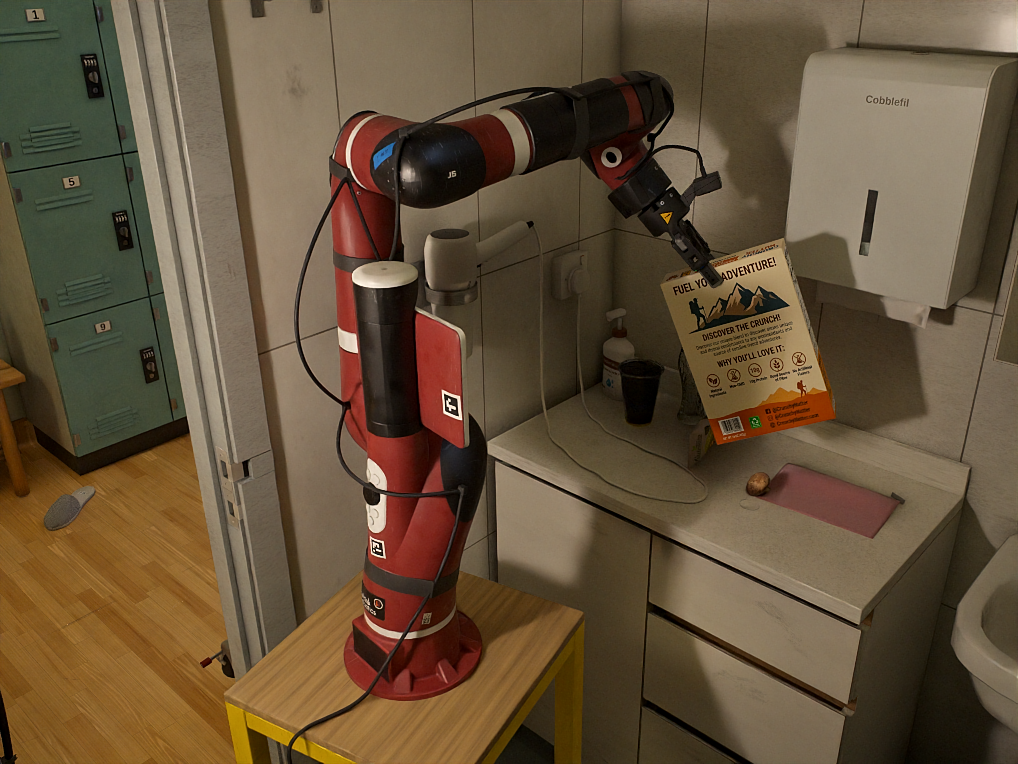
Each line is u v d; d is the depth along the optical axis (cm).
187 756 226.0
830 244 158.3
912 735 196.1
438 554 127.4
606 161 146.3
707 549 159.6
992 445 164.6
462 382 112.9
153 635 265.9
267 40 132.2
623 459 184.2
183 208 131.4
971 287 155.7
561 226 192.9
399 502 124.8
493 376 190.4
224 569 160.8
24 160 296.8
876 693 163.8
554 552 191.5
